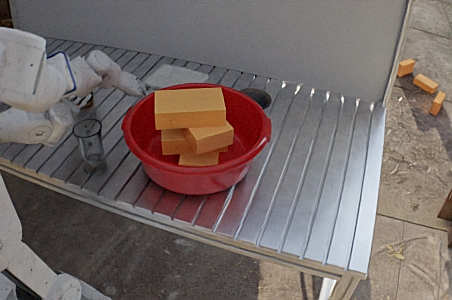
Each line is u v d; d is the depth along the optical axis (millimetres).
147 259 1805
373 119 1404
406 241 1900
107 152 1236
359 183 1167
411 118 2676
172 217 1071
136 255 1818
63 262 1761
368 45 1356
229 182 1098
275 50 1498
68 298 1149
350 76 1455
